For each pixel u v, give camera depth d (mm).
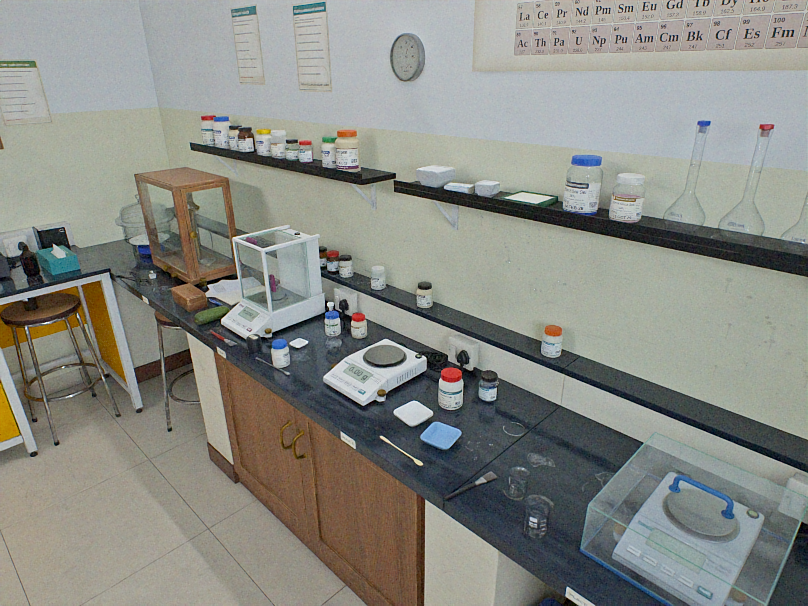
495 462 1325
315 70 1992
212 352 2130
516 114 1459
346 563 1825
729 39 1073
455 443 1394
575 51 1295
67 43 2668
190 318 2111
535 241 1538
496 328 1709
